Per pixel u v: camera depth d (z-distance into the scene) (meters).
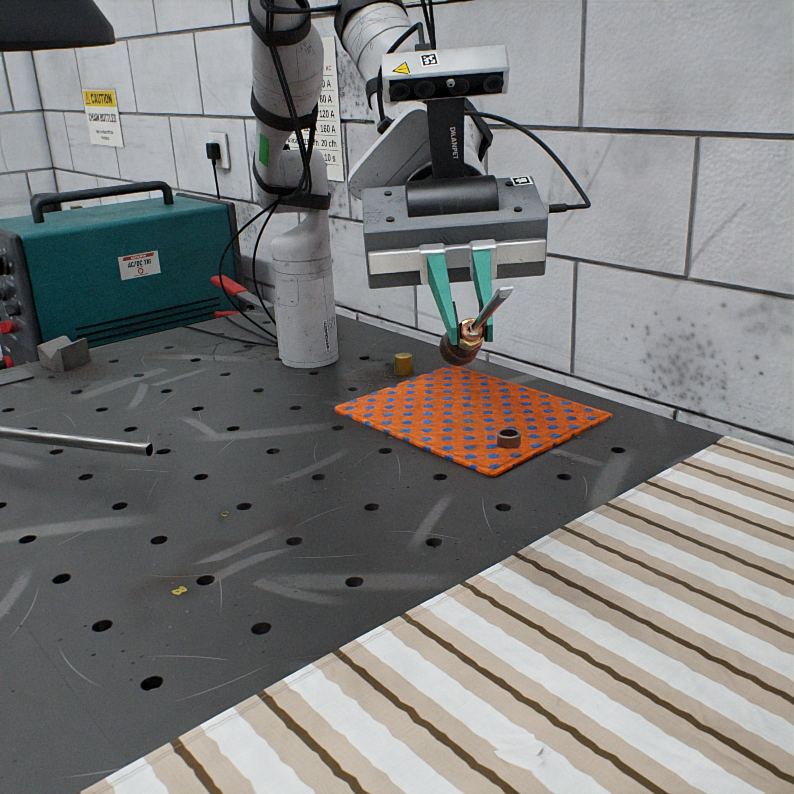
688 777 0.555
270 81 1.063
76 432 1.138
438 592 0.761
